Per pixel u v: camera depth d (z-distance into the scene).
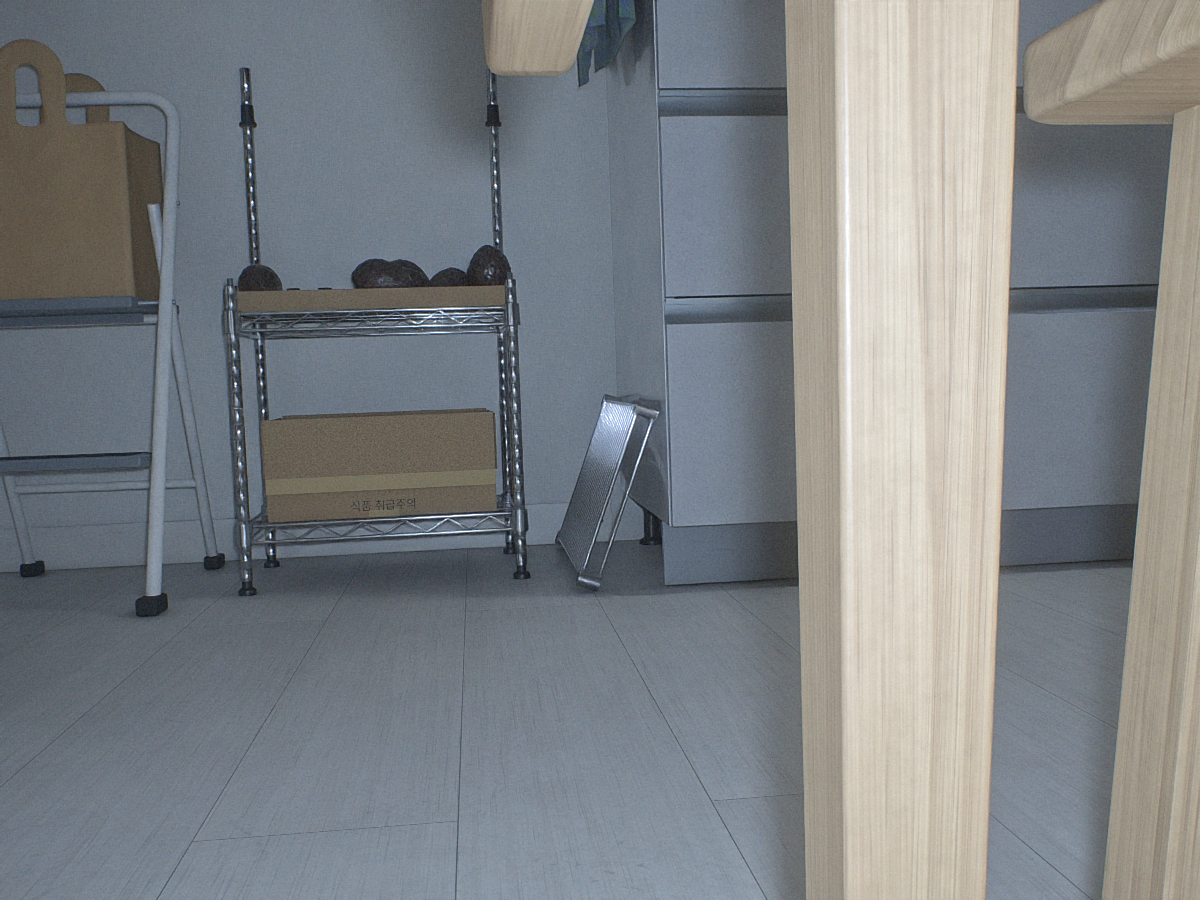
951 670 0.309
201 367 2.097
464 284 1.908
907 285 0.297
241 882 0.740
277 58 2.078
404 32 2.102
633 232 1.882
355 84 2.097
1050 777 0.876
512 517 1.817
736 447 1.632
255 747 1.017
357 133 2.103
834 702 0.314
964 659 0.309
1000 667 1.196
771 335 1.628
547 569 1.904
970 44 0.292
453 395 2.154
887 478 0.301
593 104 2.151
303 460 1.776
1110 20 0.354
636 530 2.212
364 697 1.167
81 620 1.611
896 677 0.307
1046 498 1.693
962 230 0.297
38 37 2.027
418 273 1.873
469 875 0.739
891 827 0.311
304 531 2.129
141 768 0.970
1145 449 0.422
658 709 1.090
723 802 0.850
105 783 0.936
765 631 1.399
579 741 1.003
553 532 2.185
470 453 1.815
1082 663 1.200
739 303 1.636
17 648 1.446
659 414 1.696
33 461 1.643
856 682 0.306
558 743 1.000
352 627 1.504
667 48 1.585
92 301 1.720
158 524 1.666
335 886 0.730
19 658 1.391
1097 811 0.807
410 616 1.561
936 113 0.293
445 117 2.120
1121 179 1.676
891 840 0.311
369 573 1.925
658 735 1.012
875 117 0.291
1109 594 1.545
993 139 0.296
